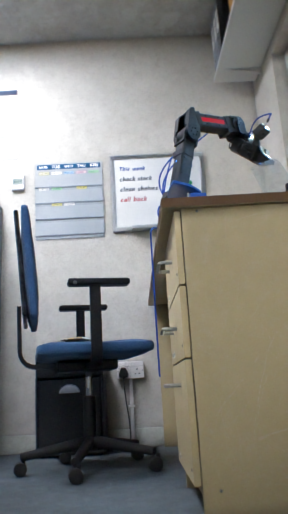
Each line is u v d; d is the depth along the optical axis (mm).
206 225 1209
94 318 1731
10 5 2778
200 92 3031
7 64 3065
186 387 1133
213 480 1072
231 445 1090
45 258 2774
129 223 2814
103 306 2296
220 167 2915
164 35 3112
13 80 3038
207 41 3117
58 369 1857
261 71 2828
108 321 2693
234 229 1208
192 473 1102
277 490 1069
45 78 3043
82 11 2866
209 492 1067
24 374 2623
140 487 1494
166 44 3109
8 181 2881
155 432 2549
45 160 2914
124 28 3028
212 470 1077
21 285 1791
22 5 2785
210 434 1095
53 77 3046
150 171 2890
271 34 2563
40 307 2708
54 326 2684
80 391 2367
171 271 1378
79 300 2719
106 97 3016
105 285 1773
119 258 2778
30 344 2660
